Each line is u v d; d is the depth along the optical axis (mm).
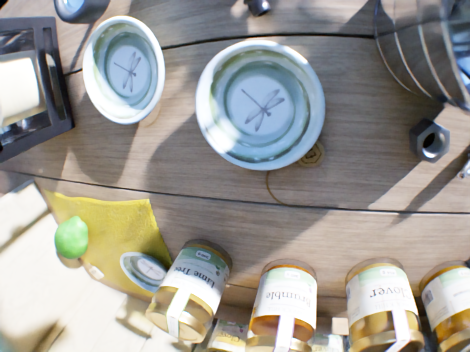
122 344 329
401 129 155
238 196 224
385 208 190
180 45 175
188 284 208
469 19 93
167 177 236
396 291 173
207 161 214
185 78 180
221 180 220
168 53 173
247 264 270
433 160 143
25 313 277
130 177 251
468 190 157
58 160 280
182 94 188
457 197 163
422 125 141
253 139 182
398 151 163
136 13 160
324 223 214
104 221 307
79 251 329
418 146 142
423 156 144
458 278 171
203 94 163
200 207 243
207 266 234
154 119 206
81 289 430
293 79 151
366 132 164
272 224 230
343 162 181
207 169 218
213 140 177
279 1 136
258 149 182
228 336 287
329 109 164
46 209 358
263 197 217
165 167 230
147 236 294
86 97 214
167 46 171
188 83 182
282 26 144
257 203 224
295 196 208
